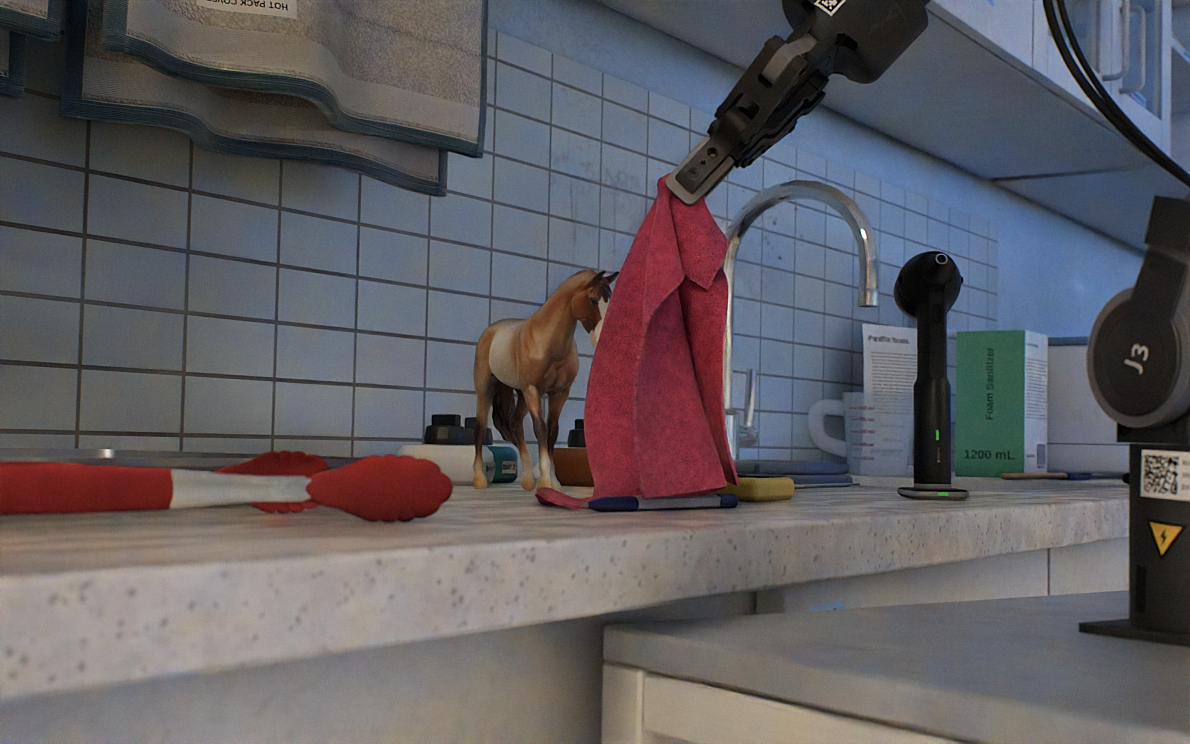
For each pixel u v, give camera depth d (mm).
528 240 1605
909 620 701
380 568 490
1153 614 650
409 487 661
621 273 888
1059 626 691
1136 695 498
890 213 2419
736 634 634
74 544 489
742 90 835
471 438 1324
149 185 1187
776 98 827
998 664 563
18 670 379
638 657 636
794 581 741
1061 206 3088
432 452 1192
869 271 1728
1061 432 2216
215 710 490
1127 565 1342
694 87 1914
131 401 1170
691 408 845
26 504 554
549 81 1640
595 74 1715
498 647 615
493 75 1557
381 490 652
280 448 1301
